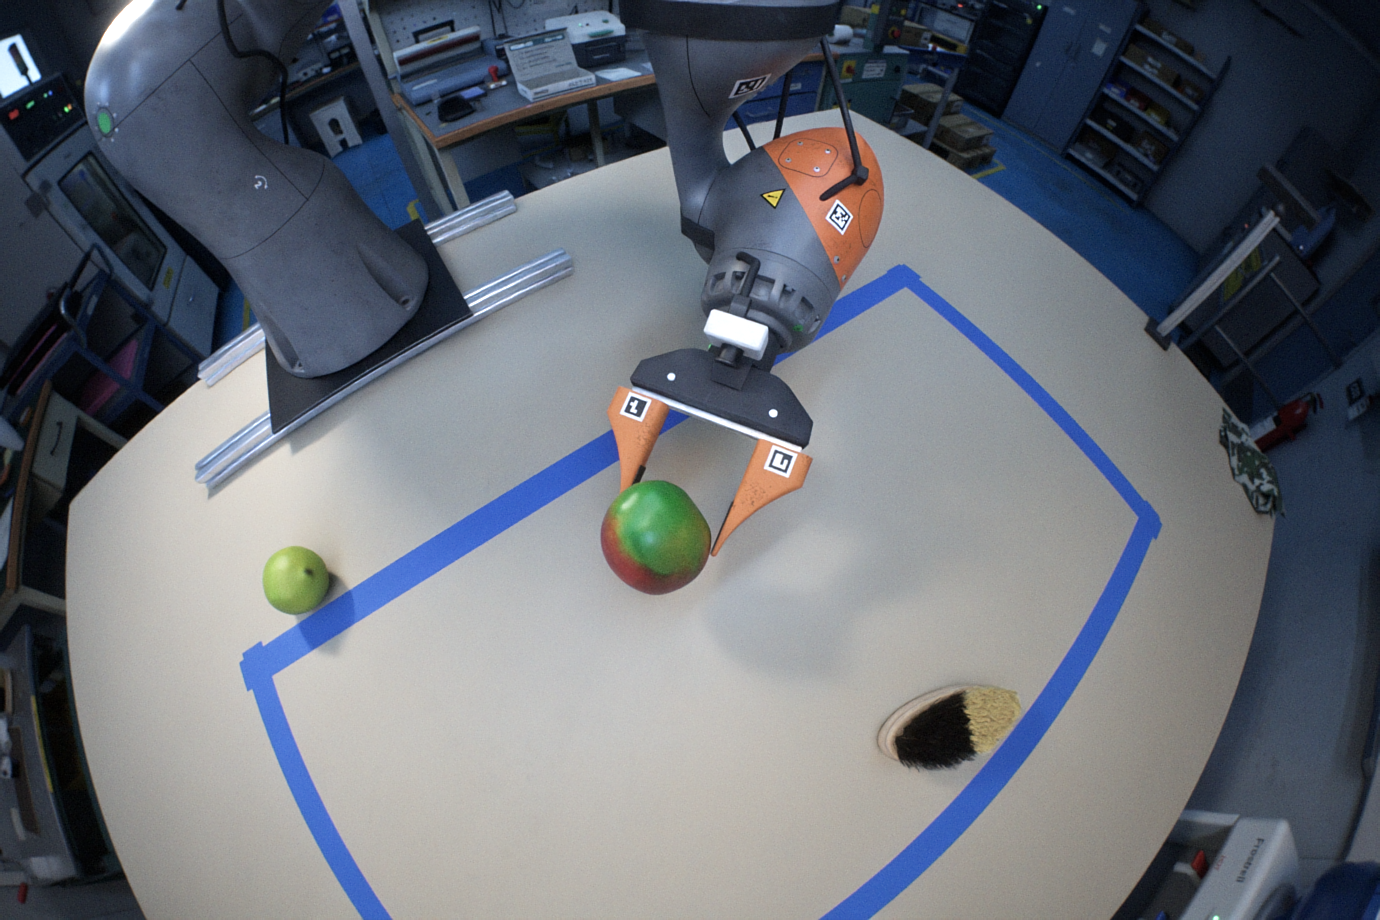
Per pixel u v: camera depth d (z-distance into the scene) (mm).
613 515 259
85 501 364
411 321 468
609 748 303
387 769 278
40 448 511
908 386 474
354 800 259
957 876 234
